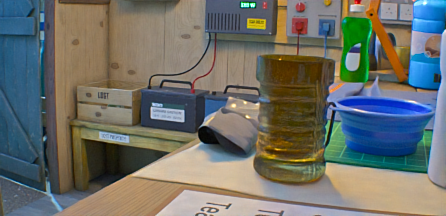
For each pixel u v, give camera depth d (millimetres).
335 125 710
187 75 2893
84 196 2730
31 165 2712
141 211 389
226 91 2548
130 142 2618
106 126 2648
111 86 3025
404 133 536
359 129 554
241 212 382
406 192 440
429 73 1142
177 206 391
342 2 2475
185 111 2539
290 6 2532
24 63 2648
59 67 2637
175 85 2933
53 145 2677
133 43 2997
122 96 2637
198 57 2848
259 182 466
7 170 2852
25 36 2614
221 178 475
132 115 2645
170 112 2573
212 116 608
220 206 394
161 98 2581
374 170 509
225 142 571
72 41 2721
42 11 8982
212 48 2807
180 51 2885
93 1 2846
